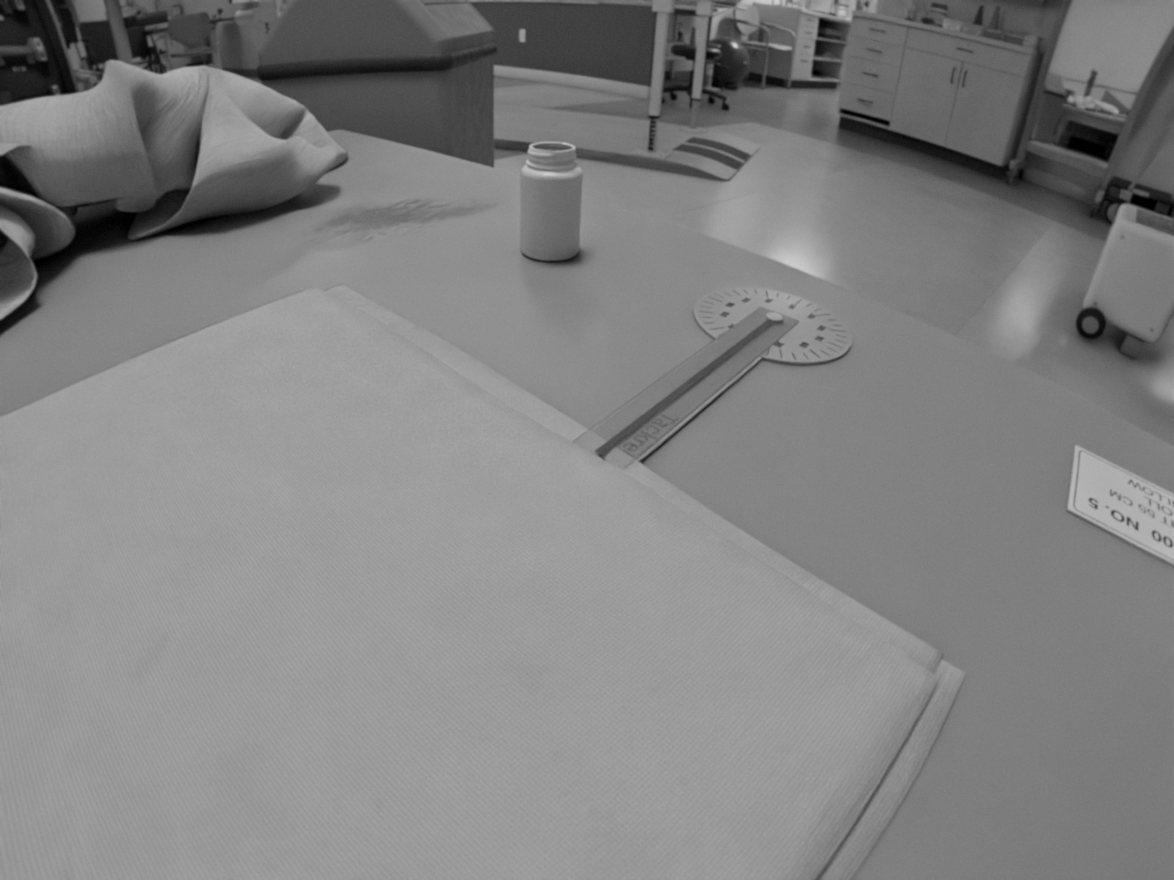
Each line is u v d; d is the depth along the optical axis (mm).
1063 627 232
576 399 349
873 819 174
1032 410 369
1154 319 1546
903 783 183
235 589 231
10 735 169
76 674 191
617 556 252
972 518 286
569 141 2957
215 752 178
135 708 185
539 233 485
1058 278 2169
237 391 336
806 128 4142
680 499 284
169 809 160
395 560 247
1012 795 176
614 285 470
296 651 212
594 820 172
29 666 190
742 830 169
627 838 168
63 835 148
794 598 240
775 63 6238
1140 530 278
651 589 241
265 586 233
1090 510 291
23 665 190
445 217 579
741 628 228
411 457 297
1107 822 165
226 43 6824
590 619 229
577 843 166
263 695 197
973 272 2071
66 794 157
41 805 153
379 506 271
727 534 269
